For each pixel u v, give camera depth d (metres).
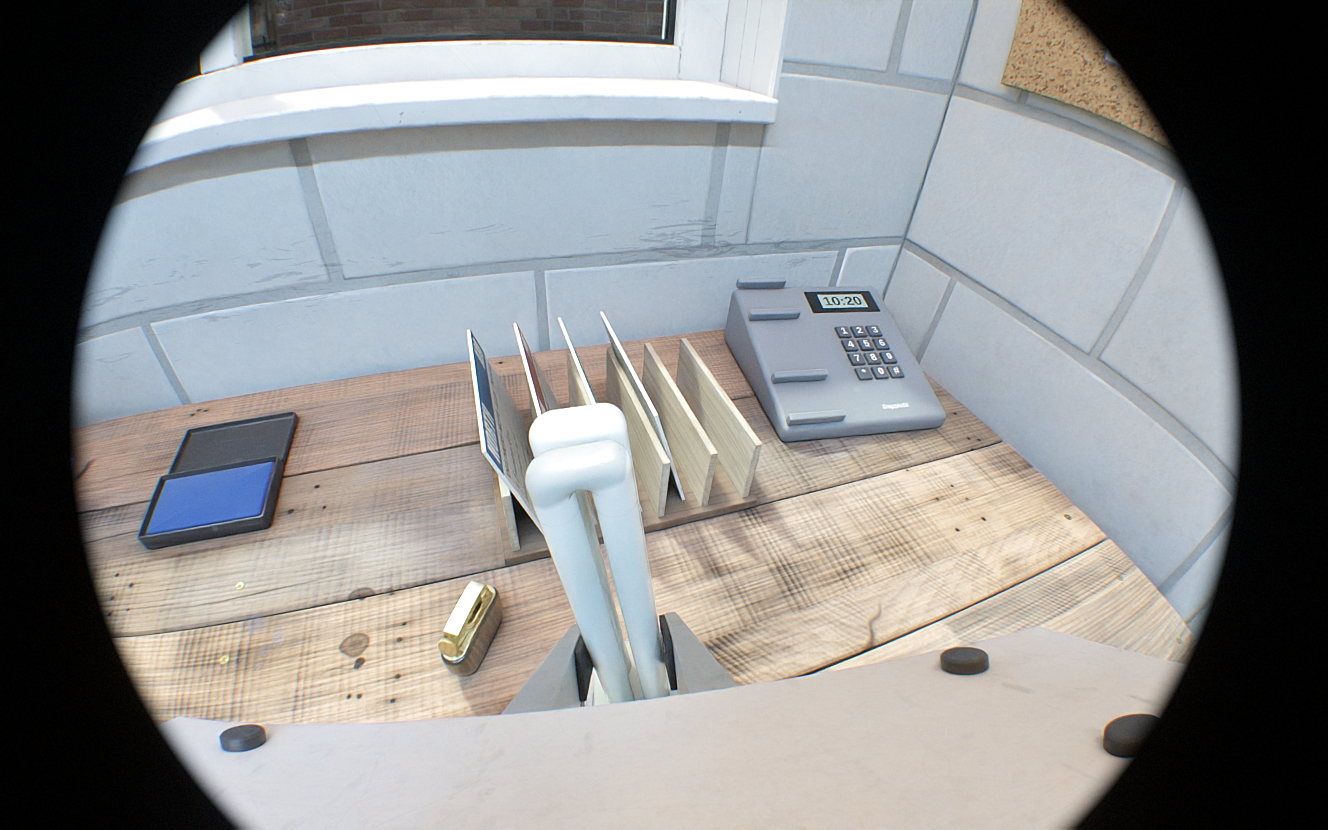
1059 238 0.476
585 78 0.523
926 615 0.362
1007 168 0.514
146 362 0.448
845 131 0.550
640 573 0.127
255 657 0.300
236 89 0.425
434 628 0.331
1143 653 0.334
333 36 2.816
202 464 0.417
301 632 0.318
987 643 0.068
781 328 0.560
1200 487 0.378
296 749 0.055
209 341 0.462
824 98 0.517
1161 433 0.412
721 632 0.345
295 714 0.277
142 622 0.301
